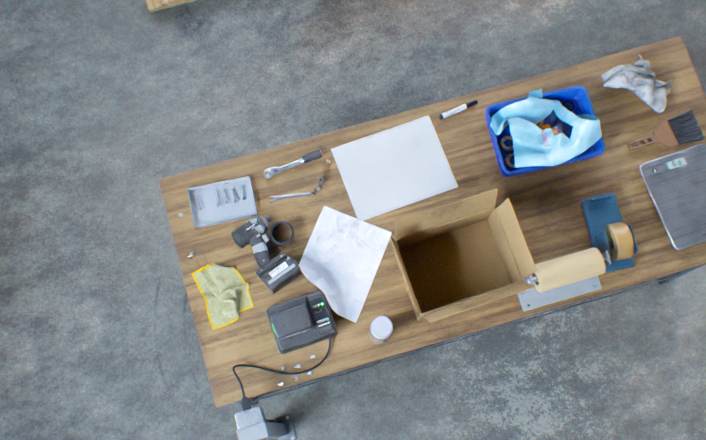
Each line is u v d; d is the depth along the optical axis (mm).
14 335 3672
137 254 3754
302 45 3978
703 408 3627
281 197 2956
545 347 3679
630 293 3733
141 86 3927
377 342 2805
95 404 3611
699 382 3651
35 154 3851
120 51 3964
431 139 3011
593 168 2993
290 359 2839
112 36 3980
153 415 3603
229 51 3968
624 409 3624
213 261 2909
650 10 4031
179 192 2962
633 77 2980
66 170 3836
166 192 2961
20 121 3885
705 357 3675
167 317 3694
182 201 2955
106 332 3678
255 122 3893
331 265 2908
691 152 2985
